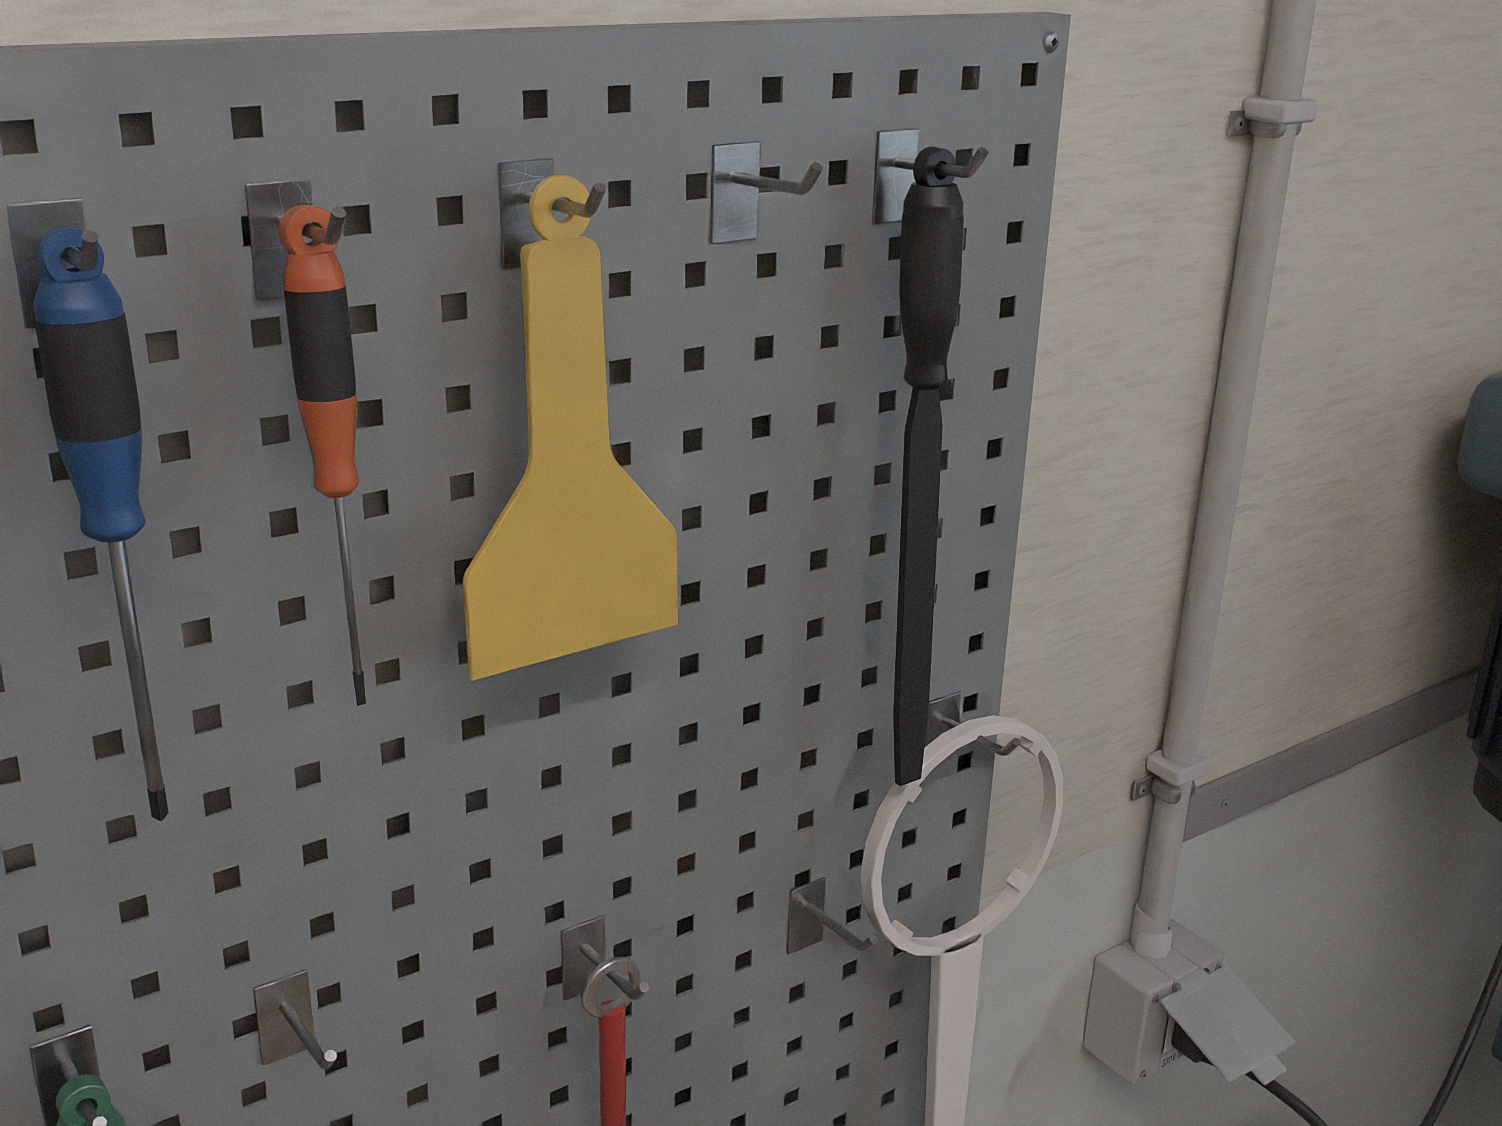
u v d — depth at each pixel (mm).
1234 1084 1293
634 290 679
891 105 725
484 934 777
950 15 741
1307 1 854
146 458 582
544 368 629
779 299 726
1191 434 965
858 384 771
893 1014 962
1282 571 1075
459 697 699
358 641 610
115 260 552
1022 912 1035
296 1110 725
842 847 882
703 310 703
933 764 854
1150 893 1087
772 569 780
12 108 517
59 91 523
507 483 675
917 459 760
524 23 628
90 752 608
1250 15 869
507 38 607
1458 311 1091
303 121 573
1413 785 1295
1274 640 1098
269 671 641
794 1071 925
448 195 615
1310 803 1206
